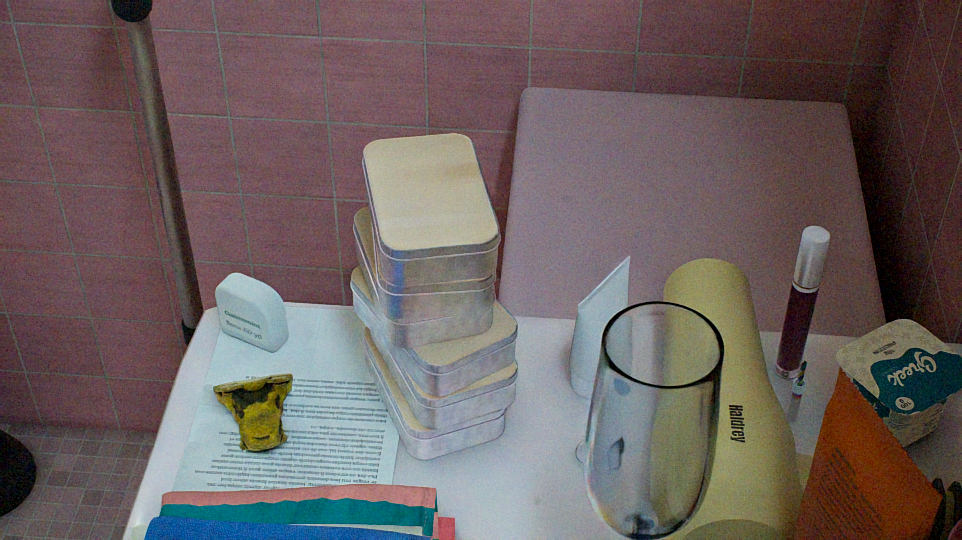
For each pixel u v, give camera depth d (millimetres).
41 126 1545
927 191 1210
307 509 783
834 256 1199
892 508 585
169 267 1676
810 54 1397
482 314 779
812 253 803
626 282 833
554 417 852
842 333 1131
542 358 888
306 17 1419
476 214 743
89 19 1444
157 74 1275
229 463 824
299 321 912
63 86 1505
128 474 1840
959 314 1090
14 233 1660
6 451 1782
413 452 824
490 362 796
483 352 785
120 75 1489
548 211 1243
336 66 1457
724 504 711
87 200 1614
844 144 1315
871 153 1446
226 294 873
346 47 1440
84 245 1663
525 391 868
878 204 1399
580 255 1200
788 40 1389
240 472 819
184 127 1529
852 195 1260
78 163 1577
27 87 1510
